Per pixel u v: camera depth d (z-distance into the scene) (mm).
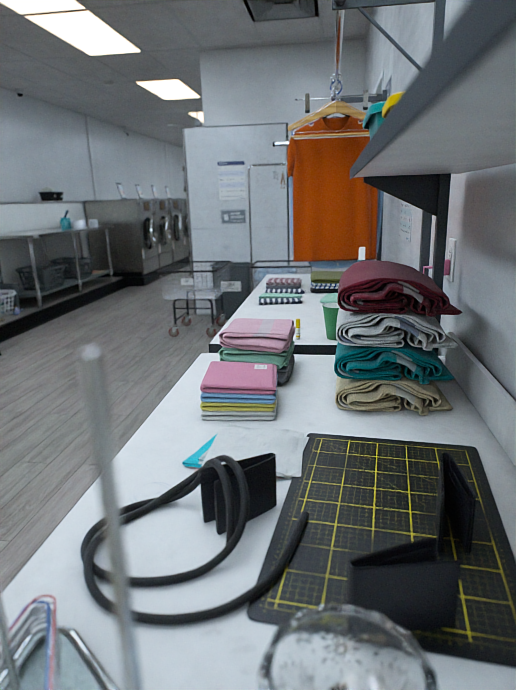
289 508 722
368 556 505
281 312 1986
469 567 598
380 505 723
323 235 2625
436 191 1229
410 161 733
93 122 8941
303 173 2557
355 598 496
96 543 641
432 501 728
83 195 8604
